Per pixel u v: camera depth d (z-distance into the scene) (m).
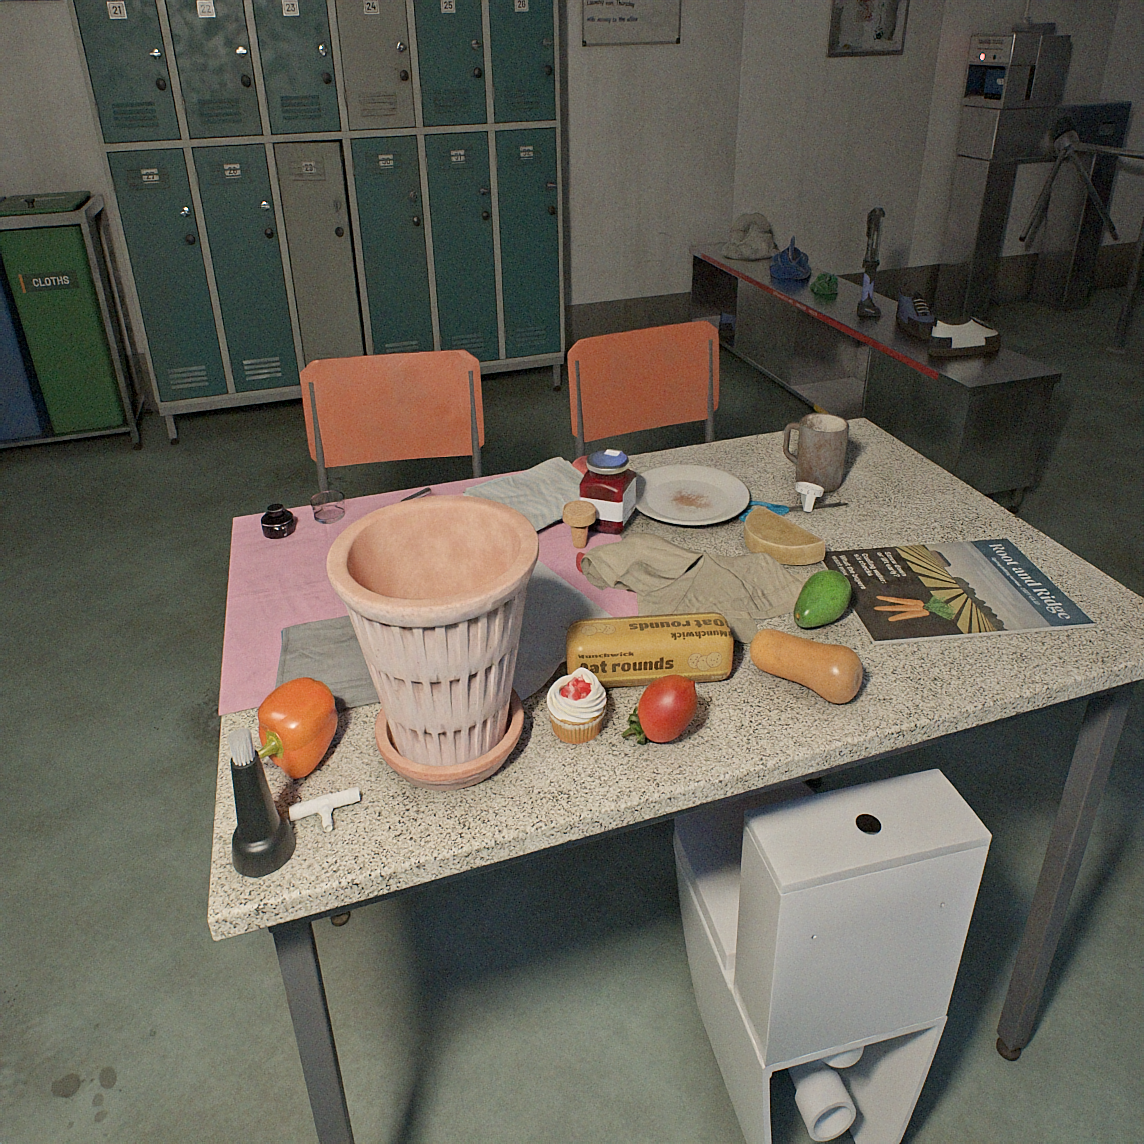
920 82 4.589
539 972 1.602
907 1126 1.367
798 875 0.986
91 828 1.914
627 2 3.977
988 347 2.989
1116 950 1.617
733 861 1.349
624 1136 1.362
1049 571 1.223
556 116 3.652
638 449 3.566
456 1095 1.420
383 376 1.837
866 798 1.079
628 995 1.560
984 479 2.907
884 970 1.086
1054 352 4.493
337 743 0.955
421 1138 1.366
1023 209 5.098
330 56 3.313
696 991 1.491
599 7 3.948
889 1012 1.125
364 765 0.926
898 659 1.061
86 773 2.057
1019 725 2.135
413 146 3.525
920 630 1.101
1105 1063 1.443
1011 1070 1.436
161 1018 1.541
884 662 1.057
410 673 0.812
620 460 1.301
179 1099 1.423
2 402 3.471
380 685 0.858
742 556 1.224
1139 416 3.758
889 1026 1.137
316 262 3.538
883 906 1.034
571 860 1.815
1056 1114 1.378
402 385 1.848
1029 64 4.388
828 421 1.457
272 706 0.889
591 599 1.182
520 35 3.490
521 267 3.853
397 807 0.875
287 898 0.788
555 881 1.772
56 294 3.378
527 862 1.813
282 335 3.651
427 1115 1.394
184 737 2.156
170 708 2.250
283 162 3.391
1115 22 4.812
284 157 3.383
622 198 4.334
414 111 3.487
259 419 3.923
